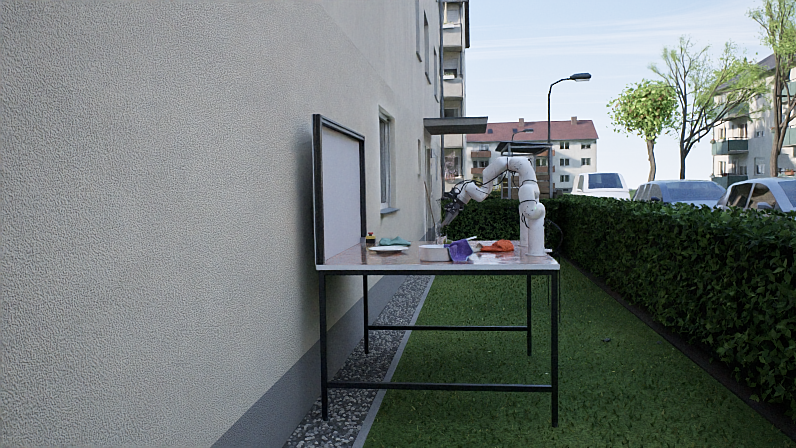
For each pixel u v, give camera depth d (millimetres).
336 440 3240
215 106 2380
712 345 4311
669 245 5467
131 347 1780
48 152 1440
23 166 1360
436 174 17467
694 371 4318
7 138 1314
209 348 2303
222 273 2429
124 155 1754
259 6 2886
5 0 1312
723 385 4003
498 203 11865
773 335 3410
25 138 1367
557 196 11919
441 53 18305
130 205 1782
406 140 9247
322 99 4083
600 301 6947
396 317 6281
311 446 3153
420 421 3479
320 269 3448
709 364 4423
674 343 5020
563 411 3596
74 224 1531
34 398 1386
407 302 7112
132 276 1789
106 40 1674
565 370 4392
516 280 8621
